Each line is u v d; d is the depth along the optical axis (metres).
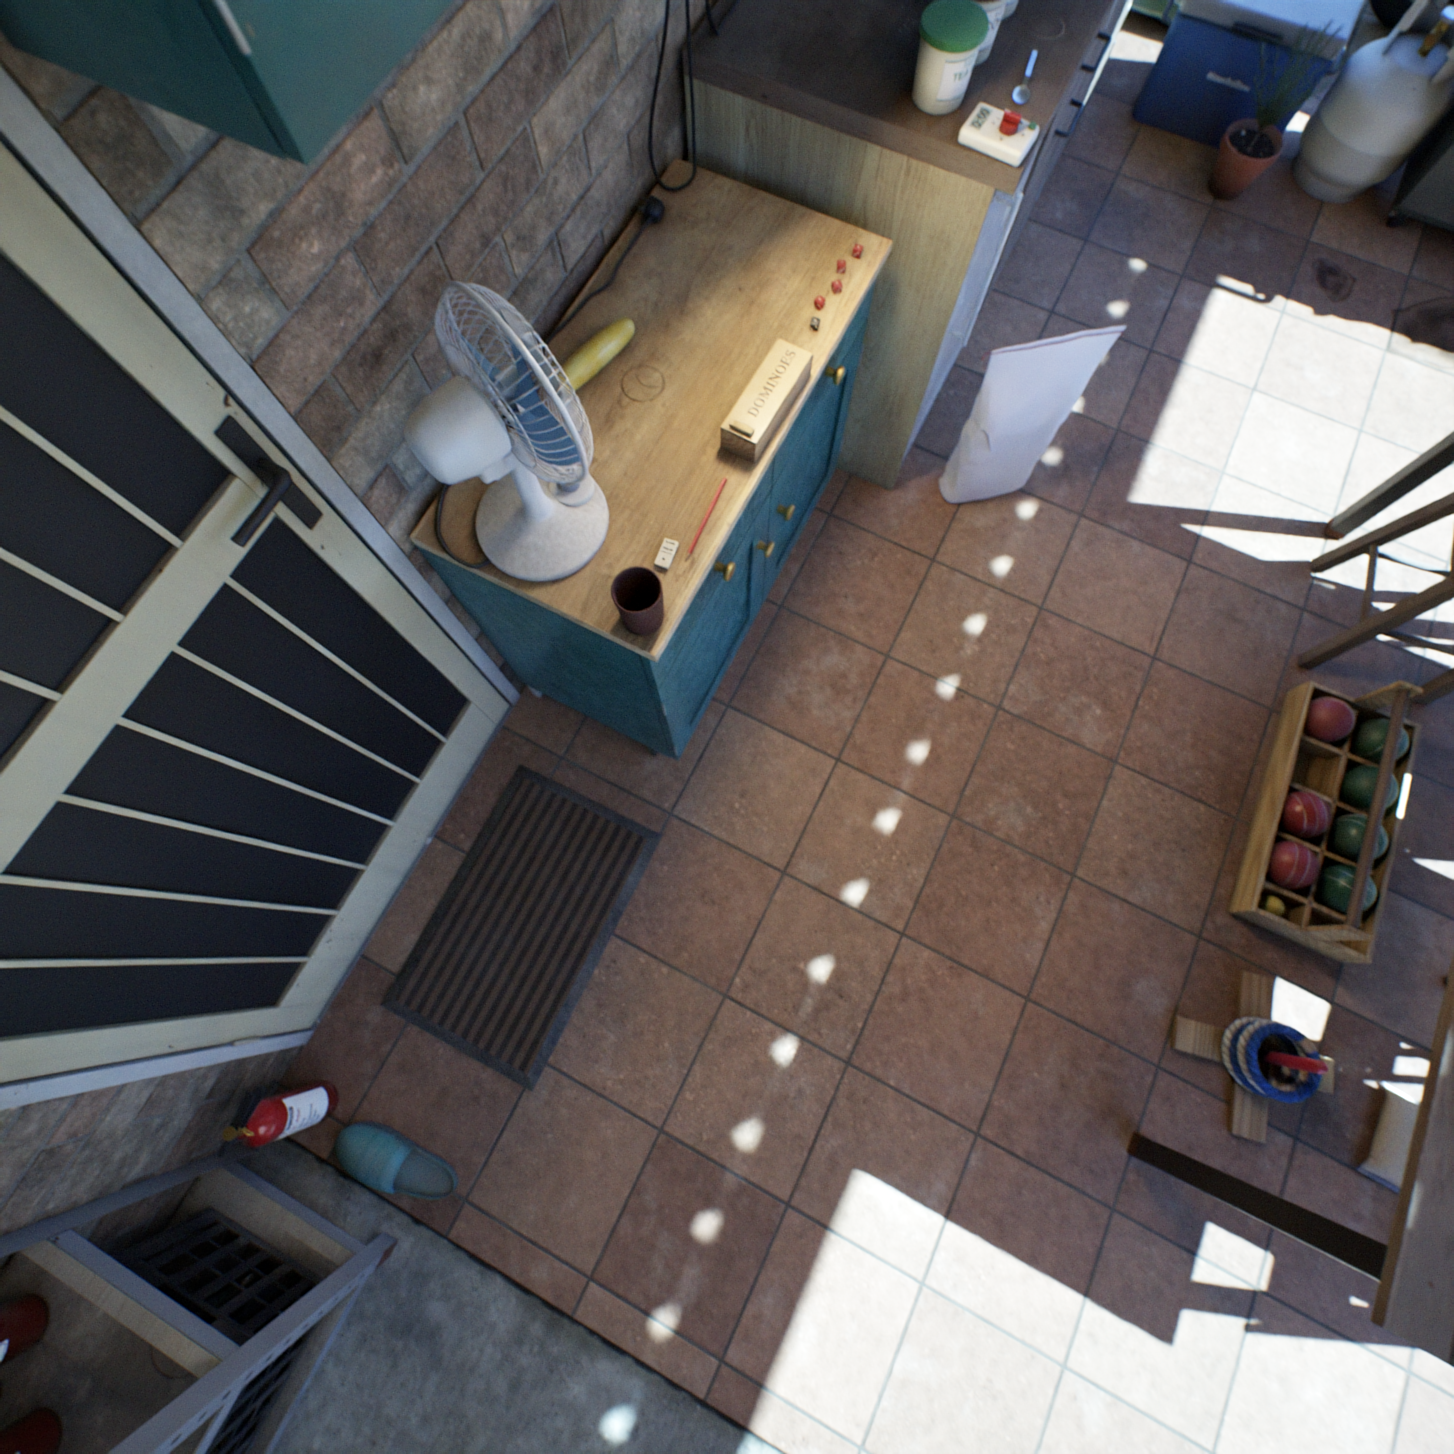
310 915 1.493
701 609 1.333
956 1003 1.698
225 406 0.841
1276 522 2.040
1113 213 2.354
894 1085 1.651
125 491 0.792
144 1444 0.909
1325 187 2.332
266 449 0.914
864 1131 1.625
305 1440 1.477
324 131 0.519
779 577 2.004
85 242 0.654
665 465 1.232
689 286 1.337
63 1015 1.028
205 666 0.976
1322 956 1.721
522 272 1.208
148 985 1.156
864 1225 1.575
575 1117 1.637
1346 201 2.358
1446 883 1.765
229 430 0.852
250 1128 1.384
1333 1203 1.580
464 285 0.844
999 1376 1.499
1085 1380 1.497
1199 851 1.790
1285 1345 1.510
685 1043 1.678
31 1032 0.992
